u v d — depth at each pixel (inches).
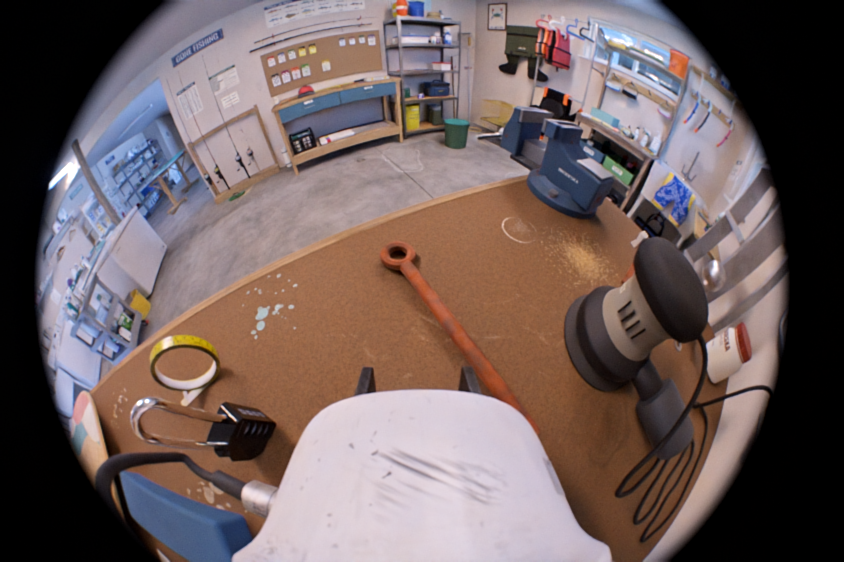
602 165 54.26
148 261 54.50
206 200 94.06
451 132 89.48
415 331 8.60
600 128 46.16
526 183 14.59
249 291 10.00
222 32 25.18
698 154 19.13
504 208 12.73
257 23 32.05
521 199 13.34
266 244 63.74
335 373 7.72
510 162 88.73
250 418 5.19
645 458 3.14
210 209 85.69
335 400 7.14
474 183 76.83
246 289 10.08
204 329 8.72
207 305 9.59
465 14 60.46
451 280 9.86
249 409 5.90
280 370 7.73
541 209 12.76
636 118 38.90
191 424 5.78
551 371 7.28
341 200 73.73
